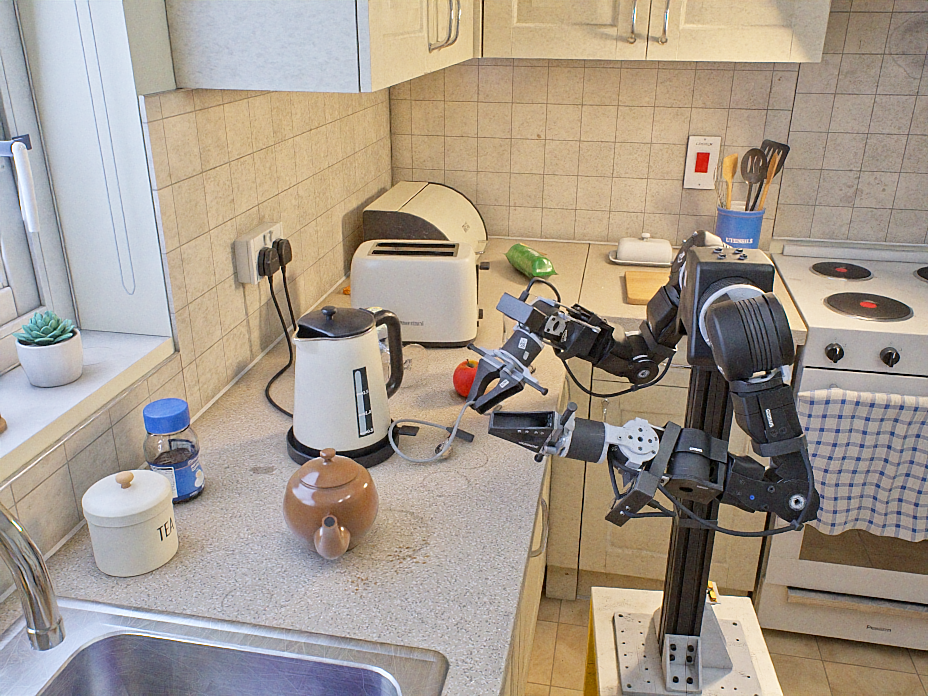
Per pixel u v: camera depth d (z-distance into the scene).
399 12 1.356
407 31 1.428
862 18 2.101
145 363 1.269
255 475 1.248
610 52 1.955
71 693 0.903
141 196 1.251
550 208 2.442
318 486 1.031
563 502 2.160
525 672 1.796
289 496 1.045
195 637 0.928
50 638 0.630
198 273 1.388
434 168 2.463
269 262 1.528
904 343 1.811
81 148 1.239
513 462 1.287
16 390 1.152
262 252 1.530
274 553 1.072
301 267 1.839
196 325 1.395
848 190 2.264
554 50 1.977
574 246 2.425
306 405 1.243
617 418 2.034
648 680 1.436
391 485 1.224
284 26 1.221
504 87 2.334
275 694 0.926
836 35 2.126
